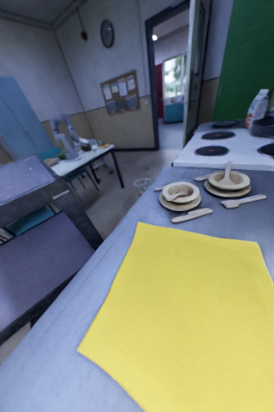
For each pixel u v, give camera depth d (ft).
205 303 0.680
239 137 2.307
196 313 0.657
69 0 7.643
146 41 7.436
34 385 0.582
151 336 0.625
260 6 4.324
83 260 1.890
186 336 0.601
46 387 0.571
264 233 0.916
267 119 2.331
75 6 7.882
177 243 0.975
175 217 1.192
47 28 9.081
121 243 1.084
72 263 1.887
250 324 0.593
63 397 0.542
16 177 1.424
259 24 4.533
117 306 0.743
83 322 0.723
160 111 20.117
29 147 8.552
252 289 0.686
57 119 4.599
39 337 0.709
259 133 2.111
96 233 1.634
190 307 0.680
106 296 0.791
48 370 0.609
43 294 1.623
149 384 0.520
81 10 7.971
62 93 10.756
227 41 5.075
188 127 6.870
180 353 0.566
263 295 0.657
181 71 16.900
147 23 6.976
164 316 0.672
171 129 17.141
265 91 2.328
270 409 0.437
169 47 15.864
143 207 1.389
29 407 0.539
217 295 0.696
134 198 6.622
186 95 5.579
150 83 8.616
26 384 0.588
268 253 0.812
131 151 12.987
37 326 0.750
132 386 0.523
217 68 6.799
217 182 1.293
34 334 0.724
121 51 8.297
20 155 8.258
